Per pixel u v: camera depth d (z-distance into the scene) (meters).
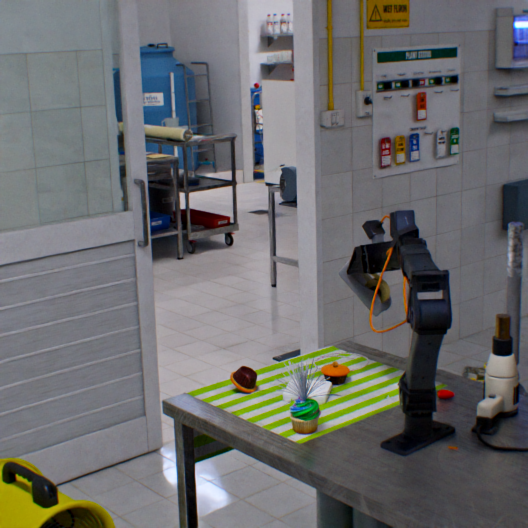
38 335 3.738
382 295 2.499
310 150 4.576
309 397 2.334
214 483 3.875
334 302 4.808
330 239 4.720
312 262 4.703
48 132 3.673
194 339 5.636
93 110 3.738
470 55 5.169
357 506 2.050
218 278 6.952
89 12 3.704
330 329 4.821
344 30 4.562
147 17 11.298
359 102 4.656
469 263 5.451
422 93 4.927
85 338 3.875
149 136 7.838
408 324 5.197
